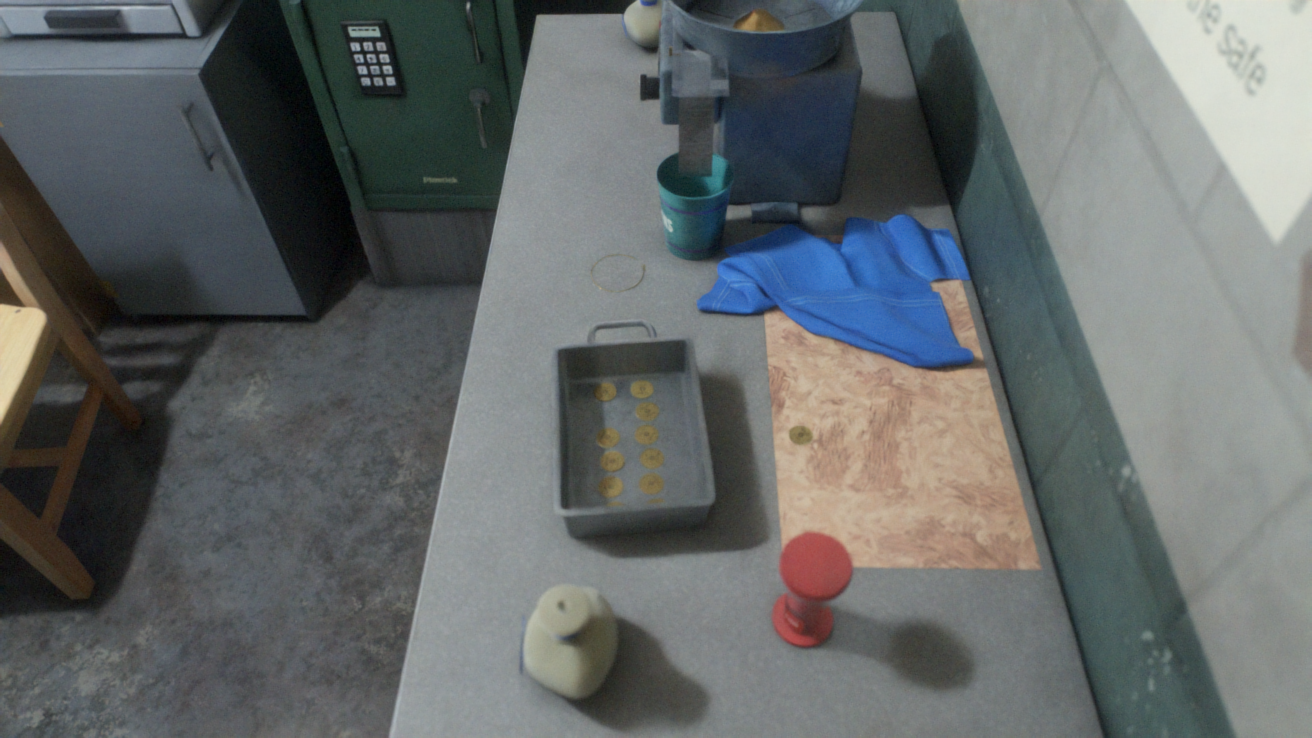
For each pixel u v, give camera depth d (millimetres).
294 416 2073
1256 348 543
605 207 1162
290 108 2110
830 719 740
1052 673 759
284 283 2136
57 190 1938
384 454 1998
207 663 1701
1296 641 506
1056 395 831
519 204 1170
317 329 2247
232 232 2016
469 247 2233
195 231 2017
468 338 2214
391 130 1963
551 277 1082
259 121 1955
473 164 2026
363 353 2192
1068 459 804
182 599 1787
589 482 889
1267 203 532
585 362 953
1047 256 853
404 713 753
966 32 1099
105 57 1749
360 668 1687
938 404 943
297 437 2035
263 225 1997
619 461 902
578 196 1177
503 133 1960
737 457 908
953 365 976
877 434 921
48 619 1767
